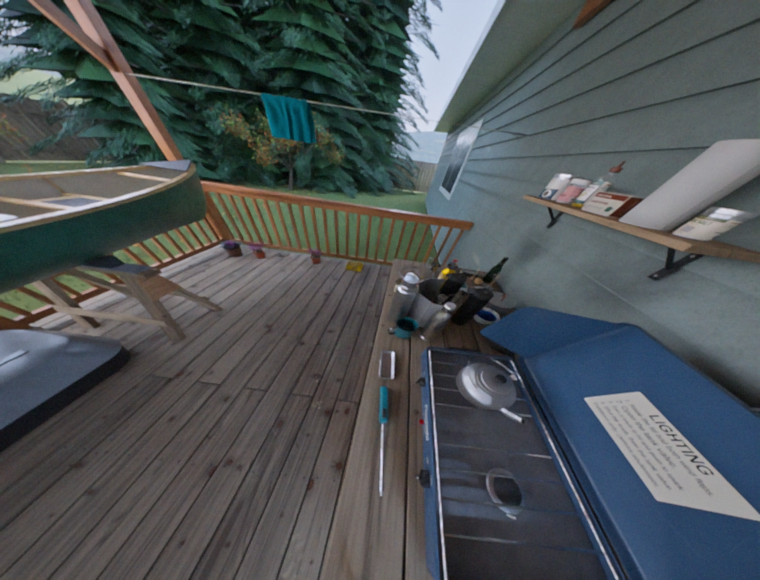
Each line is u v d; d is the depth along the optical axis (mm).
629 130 696
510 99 1823
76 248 798
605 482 384
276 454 917
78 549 655
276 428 1000
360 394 1197
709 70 528
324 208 1980
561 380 525
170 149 1669
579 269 745
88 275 1242
